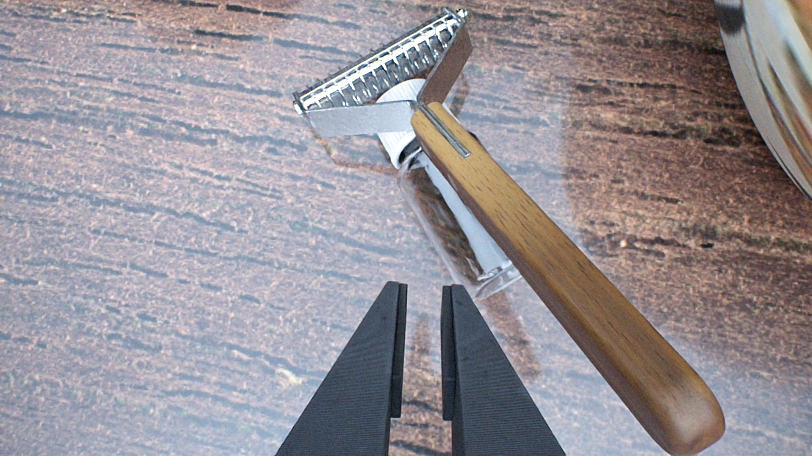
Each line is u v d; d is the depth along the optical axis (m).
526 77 0.257
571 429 0.227
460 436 0.098
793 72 0.142
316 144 0.256
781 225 0.238
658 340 0.124
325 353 0.238
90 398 0.240
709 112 0.249
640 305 0.235
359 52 0.264
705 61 0.254
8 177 0.261
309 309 0.242
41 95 0.268
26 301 0.249
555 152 0.250
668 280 0.237
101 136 0.263
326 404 0.098
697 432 0.115
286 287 0.244
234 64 0.266
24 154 0.263
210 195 0.254
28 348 0.245
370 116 0.220
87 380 0.241
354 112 0.220
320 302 0.242
